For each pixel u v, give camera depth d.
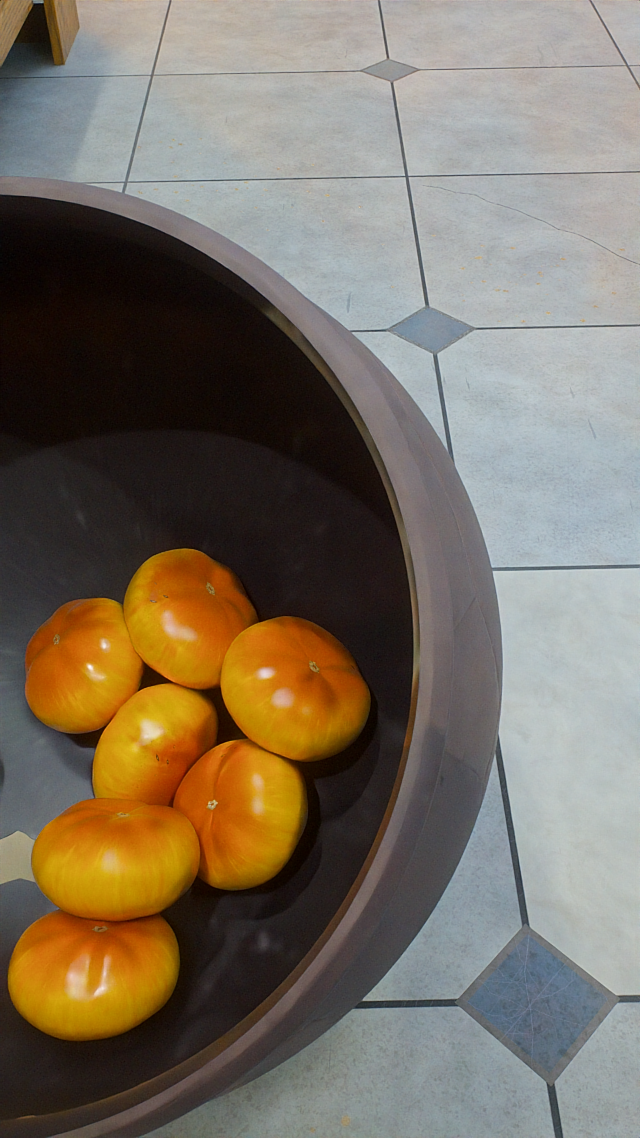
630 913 0.766
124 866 0.642
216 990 0.703
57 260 0.683
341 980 0.510
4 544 0.820
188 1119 0.674
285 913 0.725
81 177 1.598
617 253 1.420
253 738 0.695
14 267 0.686
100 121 1.738
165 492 0.815
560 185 1.560
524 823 0.819
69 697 0.747
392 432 0.489
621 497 1.080
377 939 0.516
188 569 0.756
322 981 0.462
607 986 0.729
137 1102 0.464
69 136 1.700
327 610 0.782
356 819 0.733
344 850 0.728
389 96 1.794
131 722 0.729
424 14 2.069
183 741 0.731
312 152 1.647
